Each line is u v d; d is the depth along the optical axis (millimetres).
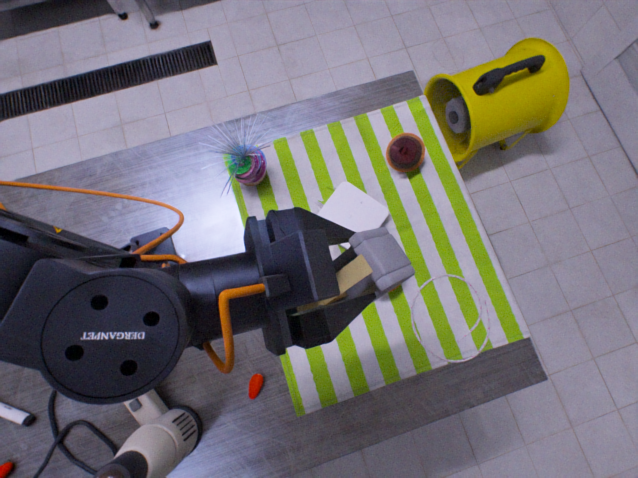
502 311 635
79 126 1577
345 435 585
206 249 652
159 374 153
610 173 1574
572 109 1645
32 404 587
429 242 662
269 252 209
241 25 1716
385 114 722
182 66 1671
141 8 1585
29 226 231
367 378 605
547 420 1337
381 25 1731
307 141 705
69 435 577
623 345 1405
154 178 682
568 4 1691
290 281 197
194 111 1605
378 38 1714
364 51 1696
